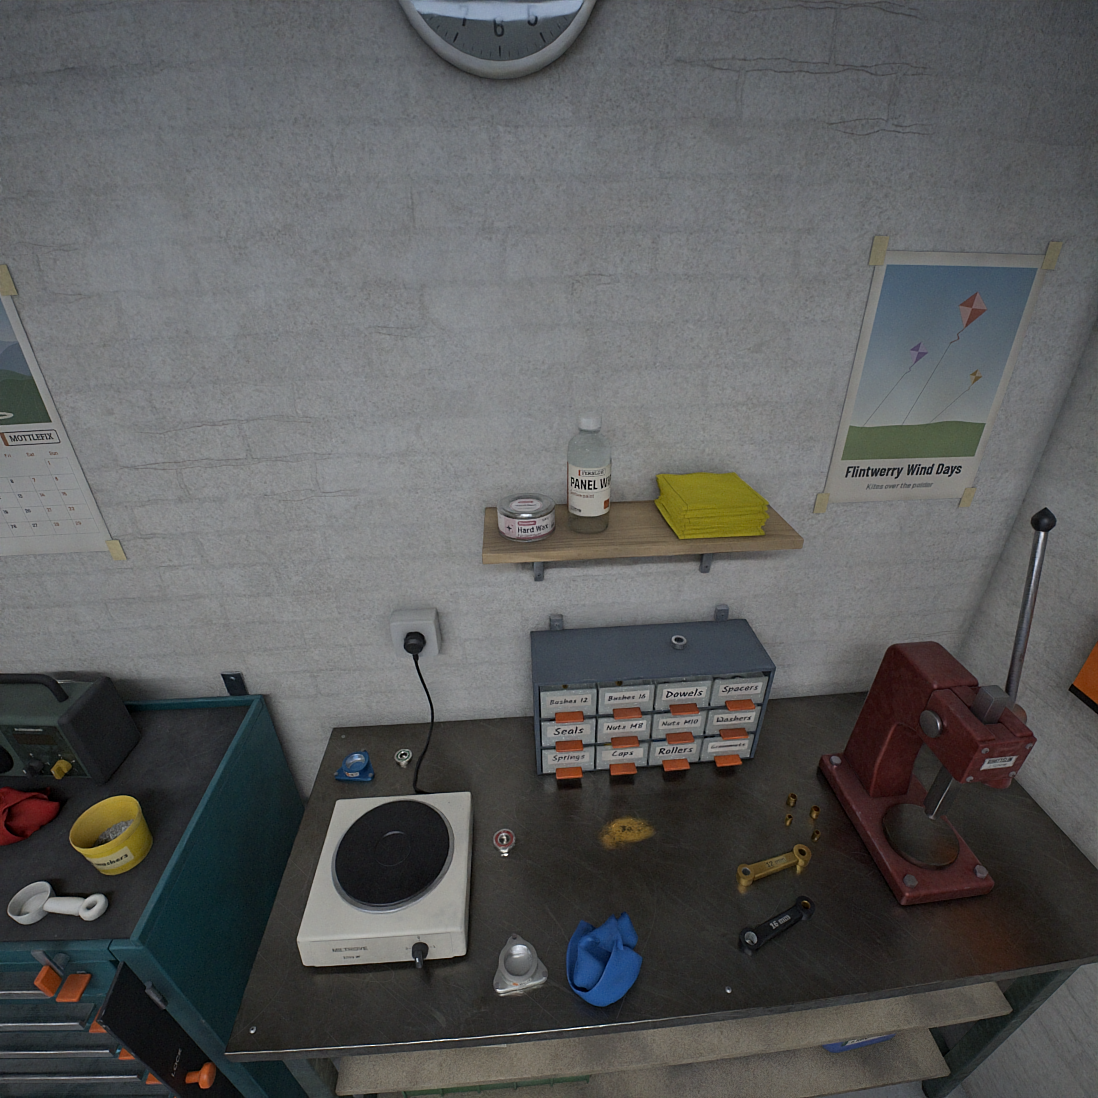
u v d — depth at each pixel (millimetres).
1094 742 925
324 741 1216
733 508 840
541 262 791
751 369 890
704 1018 735
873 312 857
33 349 788
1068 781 974
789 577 1097
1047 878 873
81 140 674
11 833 815
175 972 756
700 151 738
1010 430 977
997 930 807
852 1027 974
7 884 760
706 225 783
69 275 747
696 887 885
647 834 969
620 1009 738
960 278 840
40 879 768
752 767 1090
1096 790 921
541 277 801
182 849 799
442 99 689
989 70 710
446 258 779
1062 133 751
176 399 842
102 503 912
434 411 884
